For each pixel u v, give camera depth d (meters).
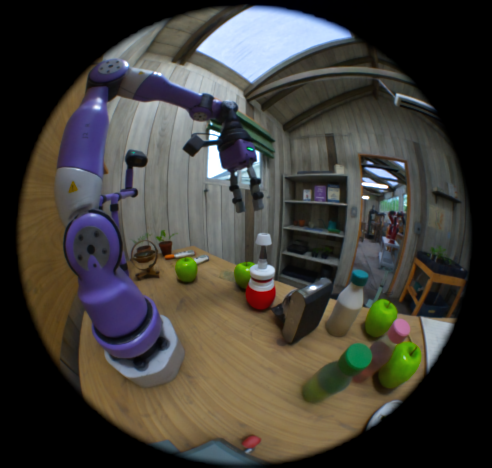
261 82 0.706
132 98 0.067
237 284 0.394
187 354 0.152
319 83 0.668
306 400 0.065
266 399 0.080
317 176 1.342
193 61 0.350
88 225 0.059
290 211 1.855
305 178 1.537
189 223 0.803
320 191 1.409
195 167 0.756
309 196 1.564
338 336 0.167
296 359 0.144
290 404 0.065
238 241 1.185
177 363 0.119
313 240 1.814
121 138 0.352
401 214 1.402
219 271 0.476
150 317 0.122
